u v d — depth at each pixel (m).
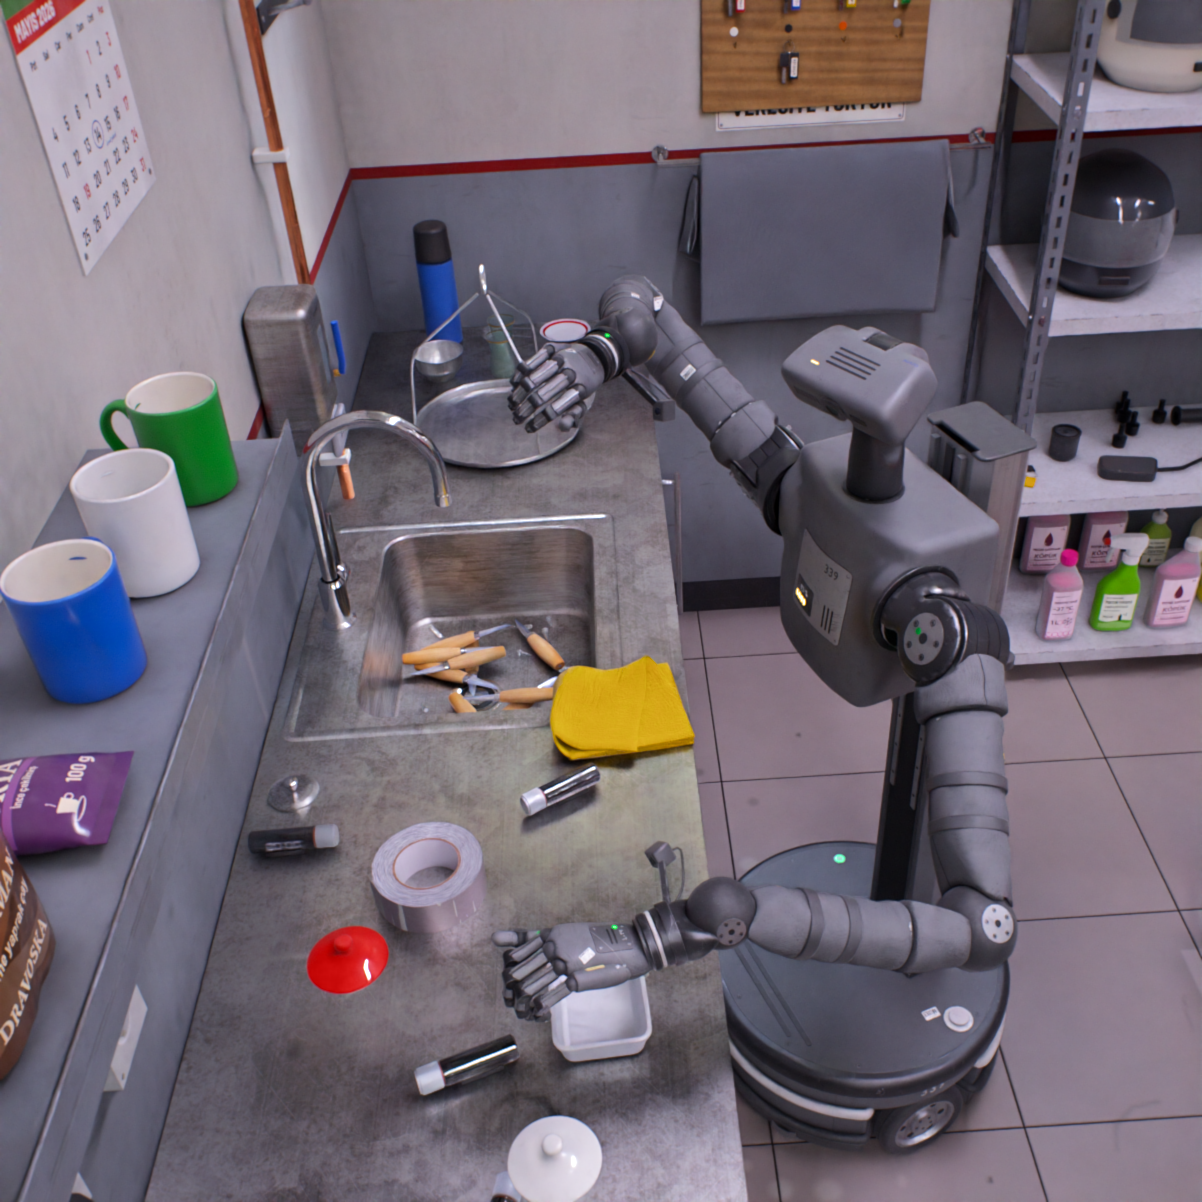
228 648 0.998
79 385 1.242
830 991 2.190
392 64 2.581
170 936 1.397
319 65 2.455
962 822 1.417
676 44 2.584
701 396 1.850
